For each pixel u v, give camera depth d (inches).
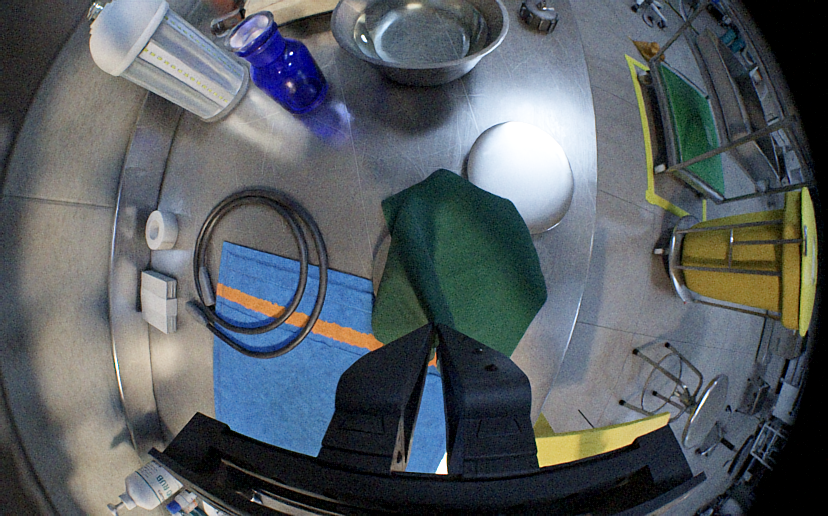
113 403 9.82
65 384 6.66
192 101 8.96
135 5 3.46
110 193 9.19
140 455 10.68
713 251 14.07
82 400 7.59
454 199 7.37
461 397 2.44
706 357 21.67
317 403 9.44
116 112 7.94
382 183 8.76
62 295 7.04
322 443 2.24
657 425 8.37
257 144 10.07
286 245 9.71
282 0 7.65
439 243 7.70
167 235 10.80
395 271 6.91
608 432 9.91
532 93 7.22
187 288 11.28
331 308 9.19
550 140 6.84
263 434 10.25
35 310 5.38
